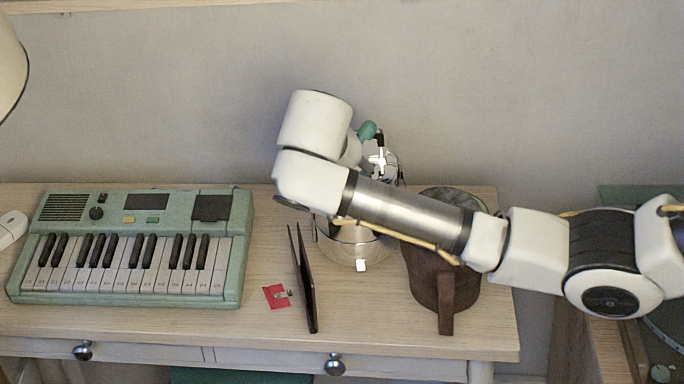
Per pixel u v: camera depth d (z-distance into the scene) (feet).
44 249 4.847
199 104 5.087
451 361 4.328
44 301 4.667
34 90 5.259
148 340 4.477
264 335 4.311
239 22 4.708
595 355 4.245
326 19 4.597
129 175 5.524
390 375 4.488
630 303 2.942
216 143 5.236
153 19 4.800
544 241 3.065
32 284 4.675
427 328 4.195
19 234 5.183
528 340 5.723
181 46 4.871
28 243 4.913
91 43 4.974
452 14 4.443
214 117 5.122
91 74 5.106
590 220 3.061
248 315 4.432
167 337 4.433
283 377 5.070
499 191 5.050
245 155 5.248
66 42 5.003
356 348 4.212
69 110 5.300
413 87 4.744
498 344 4.058
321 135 3.225
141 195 5.056
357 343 4.191
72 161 5.545
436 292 4.142
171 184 5.388
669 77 4.423
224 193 4.961
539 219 3.129
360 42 4.640
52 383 6.925
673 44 4.314
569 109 4.642
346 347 4.221
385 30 4.570
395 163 4.406
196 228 4.758
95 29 4.912
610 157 4.771
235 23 4.717
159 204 4.965
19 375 6.587
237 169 5.326
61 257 4.830
